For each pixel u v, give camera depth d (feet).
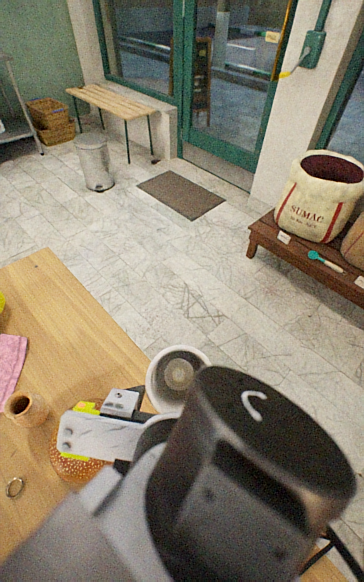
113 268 5.477
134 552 0.237
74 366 1.456
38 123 9.140
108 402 0.626
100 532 0.188
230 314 4.843
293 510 0.187
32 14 7.819
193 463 0.241
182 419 0.283
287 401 0.346
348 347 4.496
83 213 6.673
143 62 18.269
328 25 4.126
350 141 10.454
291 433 0.267
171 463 0.266
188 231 6.368
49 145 9.064
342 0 3.874
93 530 0.189
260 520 0.178
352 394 3.981
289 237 4.722
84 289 1.810
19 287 1.799
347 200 4.142
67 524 0.191
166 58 18.204
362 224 4.105
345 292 4.417
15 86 7.192
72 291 1.794
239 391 0.307
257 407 0.288
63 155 8.704
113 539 0.239
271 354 4.356
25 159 8.419
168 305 4.919
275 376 4.116
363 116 12.421
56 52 8.718
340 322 4.824
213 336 4.533
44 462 1.168
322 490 0.203
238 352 4.356
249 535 0.180
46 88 9.080
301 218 4.567
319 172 4.592
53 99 8.989
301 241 4.922
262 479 0.202
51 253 2.025
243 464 0.208
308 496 0.198
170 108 7.674
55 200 6.998
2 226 6.217
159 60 18.721
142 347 4.346
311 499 0.198
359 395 3.976
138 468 0.322
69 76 9.355
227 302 5.020
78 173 7.974
